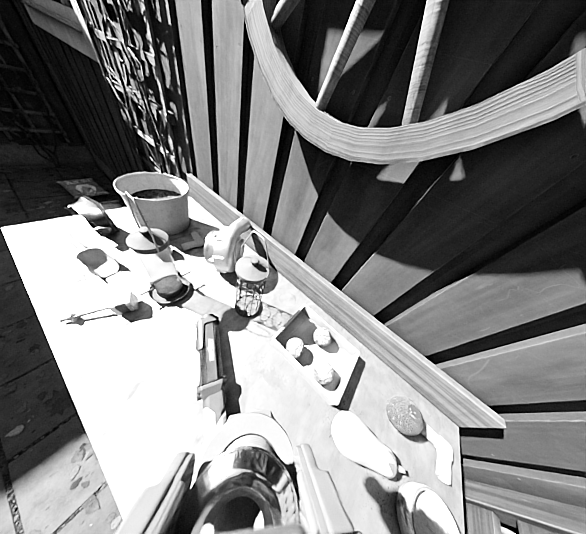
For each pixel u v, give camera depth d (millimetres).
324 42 315
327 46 315
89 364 362
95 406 326
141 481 285
